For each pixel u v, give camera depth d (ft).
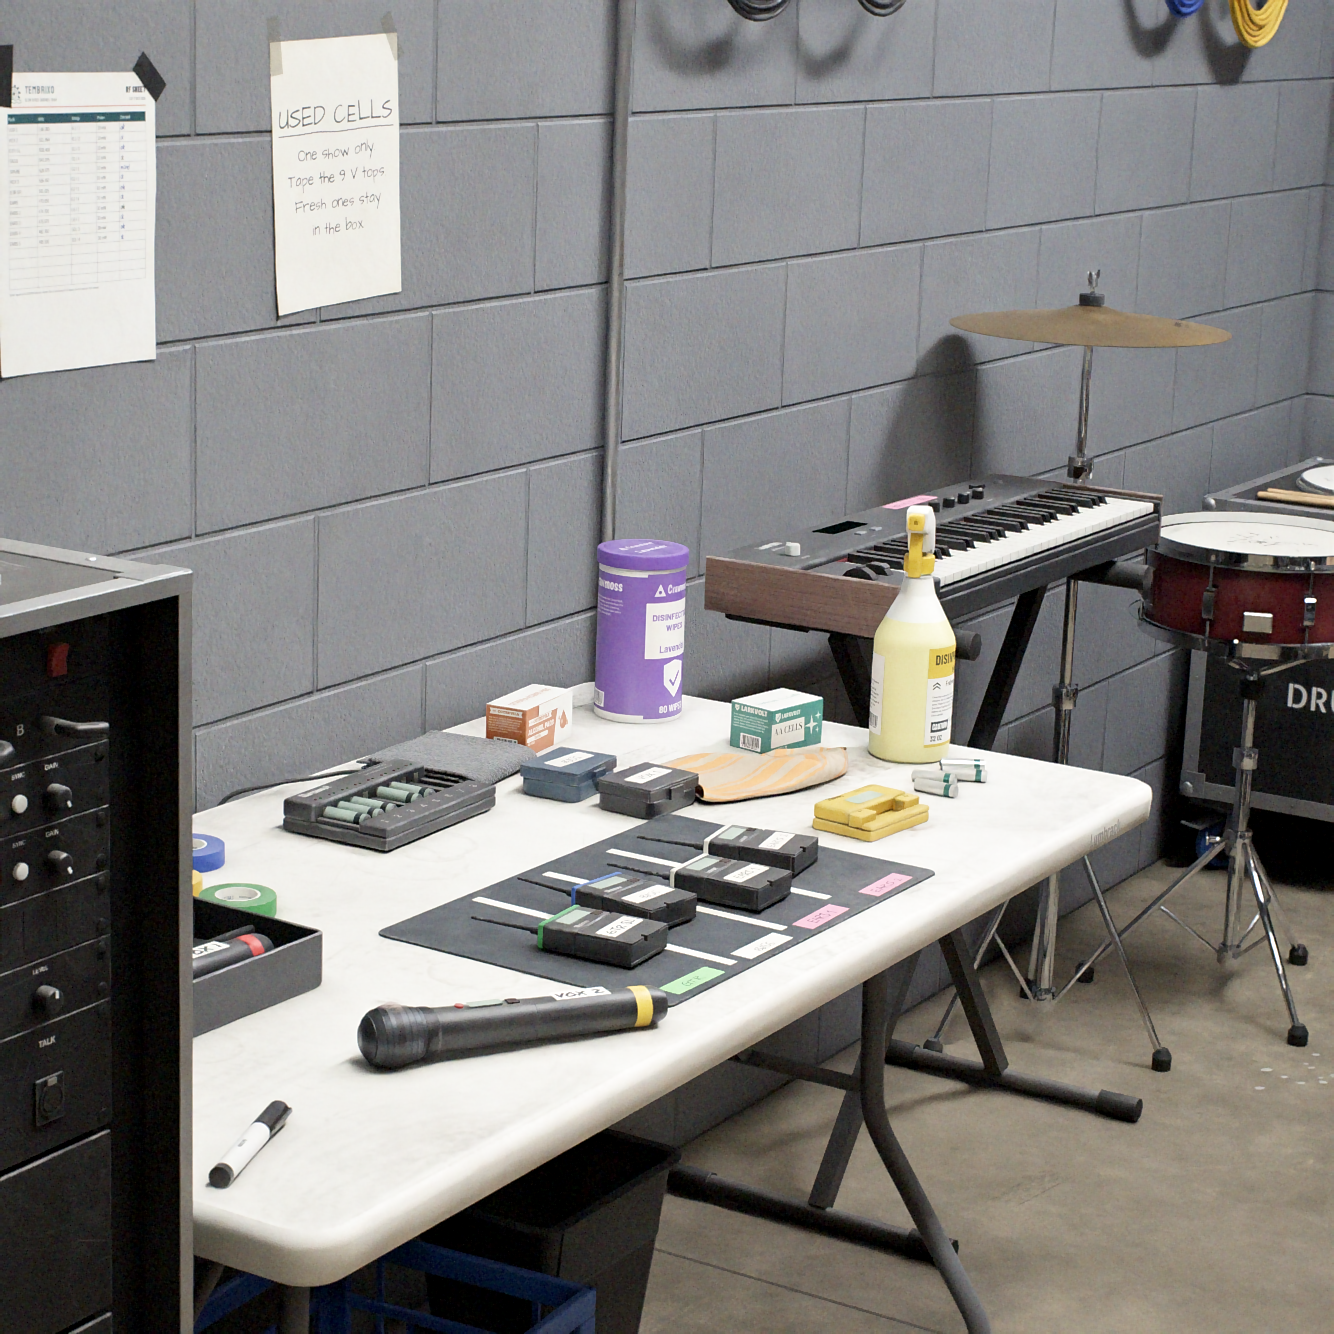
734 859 9.687
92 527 9.661
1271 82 17.962
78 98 9.295
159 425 9.862
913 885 9.630
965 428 15.090
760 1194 12.998
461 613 11.526
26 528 9.401
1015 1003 15.764
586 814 10.296
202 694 10.267
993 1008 15.677
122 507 9.770
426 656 11.371
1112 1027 15.463
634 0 11.896
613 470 12.182
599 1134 11.220
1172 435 17.483
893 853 9.980
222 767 10.422
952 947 13.821
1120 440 16.829
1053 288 15.738
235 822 10.054
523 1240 10.397
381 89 10.592
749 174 12.873
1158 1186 13.474
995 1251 12.734
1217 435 18.104
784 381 13.419
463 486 11.406
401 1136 7.477
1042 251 15.549
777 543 12.471
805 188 13.310
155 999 6.631
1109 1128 14.123
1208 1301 12.333
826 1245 12.732
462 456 11.370
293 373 10.420
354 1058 7.984
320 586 10.740
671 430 12.649
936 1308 12.177
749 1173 13.450
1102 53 15.807
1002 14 14.722
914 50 13.991
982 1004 14.179
